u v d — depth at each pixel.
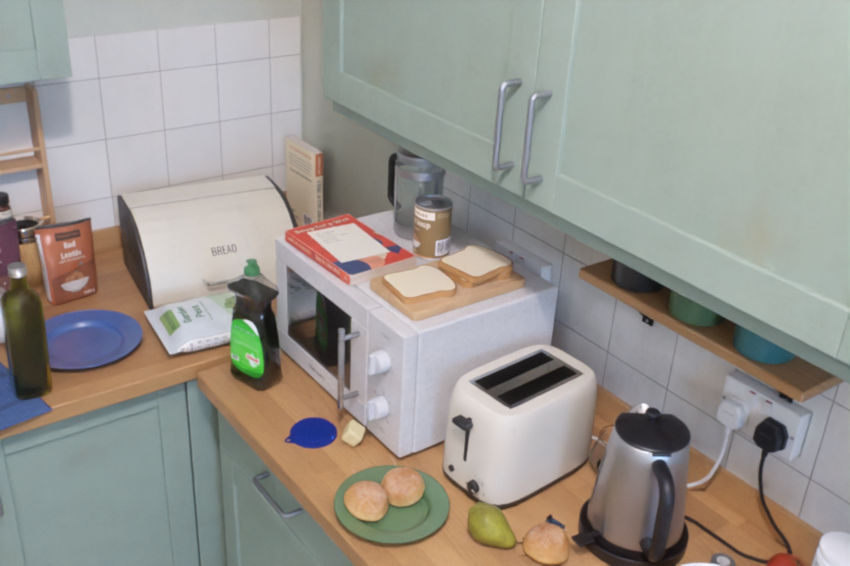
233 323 1.877
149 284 2.146
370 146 2.374
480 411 1.572
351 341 1.755
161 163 2.422
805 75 1.027
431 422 1.726
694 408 1.689
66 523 2.006
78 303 2.178
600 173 1.311
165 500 2.141
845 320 1.049
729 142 1.127
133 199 2.260
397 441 1.704
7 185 2.213
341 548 1.569
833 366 1.101
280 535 1.897
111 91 2.269
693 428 1.703
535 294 1.757
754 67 1.075
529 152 1.359
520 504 1.644
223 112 2.467
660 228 1.236
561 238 1.868
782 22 1.034
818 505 1.522
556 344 1.958
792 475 1.550
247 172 2.583
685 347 1.672
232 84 2.450
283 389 1.915
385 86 1.691
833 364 1.100
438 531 1.574
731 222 1.152
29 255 2.144
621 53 1.229
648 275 1.303
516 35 1.371
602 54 1.256
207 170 2.508
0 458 1.843
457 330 1.667
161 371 1.950
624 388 1.824
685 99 1.164
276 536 1.940
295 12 2.482
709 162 1.157
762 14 1.051
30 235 2.125
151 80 2.317
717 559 1.474
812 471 1.516
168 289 2.172
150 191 2.309
